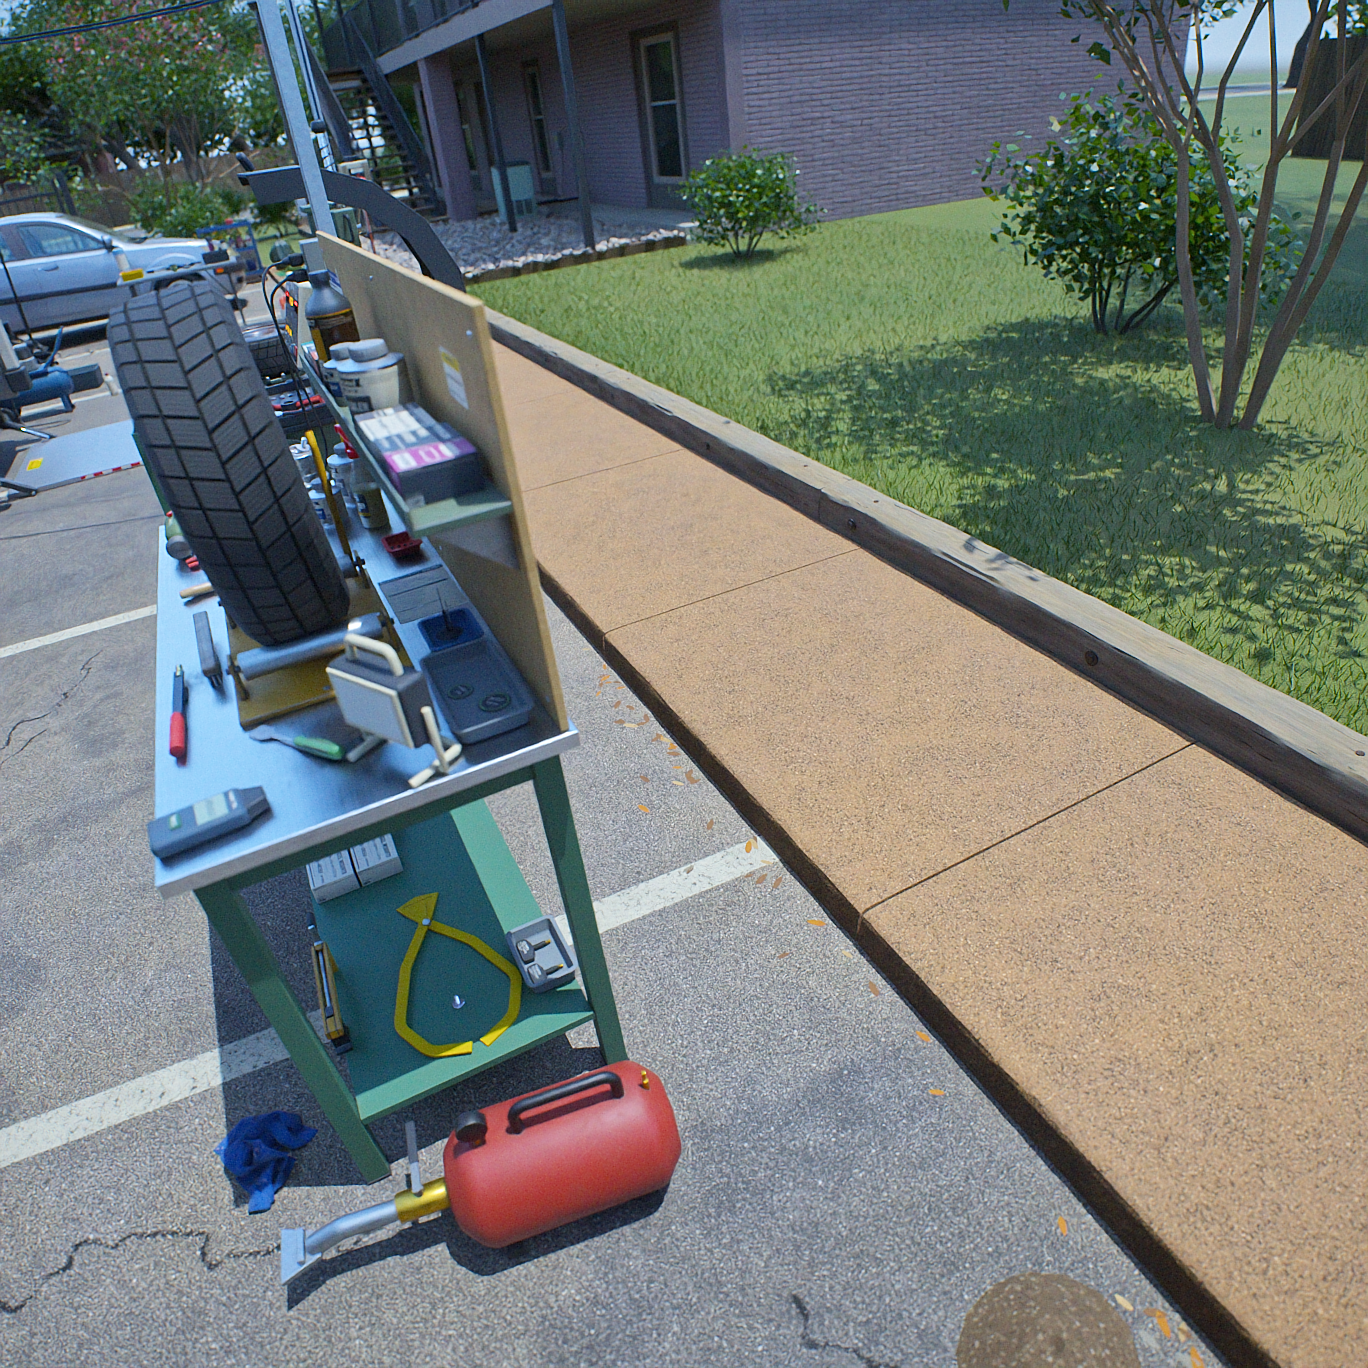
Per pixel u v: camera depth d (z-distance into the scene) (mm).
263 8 1907
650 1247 1563
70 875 2530
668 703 2802
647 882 2306
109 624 3889
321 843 1308
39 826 2735
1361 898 1900
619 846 2426
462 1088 1863
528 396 5842
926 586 3236
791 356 5883
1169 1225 1409
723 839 2409
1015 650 2840
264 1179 1691
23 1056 2014
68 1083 1944
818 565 3451
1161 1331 1363
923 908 2018
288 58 1974
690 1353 1416
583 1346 1439
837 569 3409
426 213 17561
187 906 2385
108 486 5574
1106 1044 1691
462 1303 1510
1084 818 2198
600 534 3892
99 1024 2077
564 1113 1529
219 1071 1944
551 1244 1582
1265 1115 1536
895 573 3340
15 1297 1557
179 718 1473
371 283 1611
